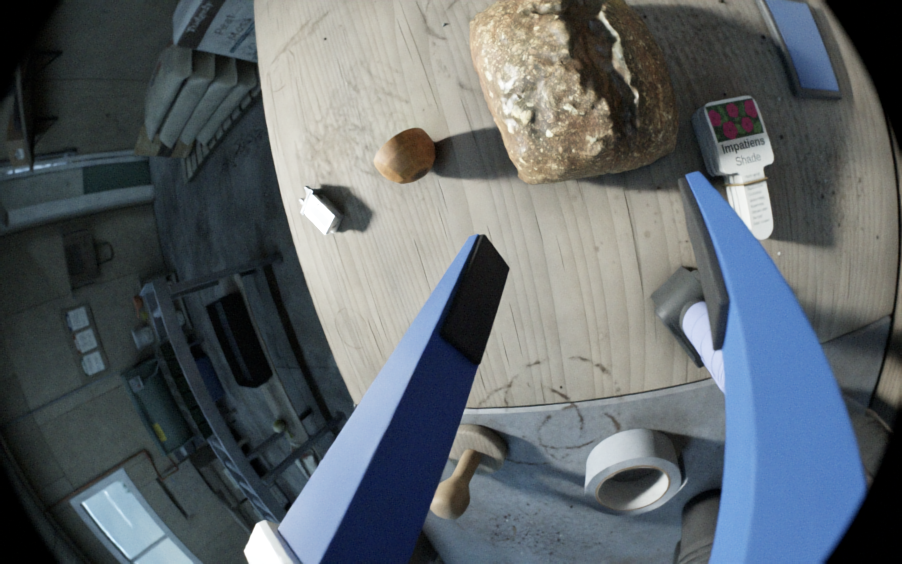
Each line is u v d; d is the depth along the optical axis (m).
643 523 0.277
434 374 0.062
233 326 1.377
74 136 0.930
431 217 0.293
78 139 0.987
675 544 0.260
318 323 1.687
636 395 0.254
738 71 0.132
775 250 0.159
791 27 0.075
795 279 0.152
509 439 0.326
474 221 0.277
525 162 0.198
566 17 0.125
